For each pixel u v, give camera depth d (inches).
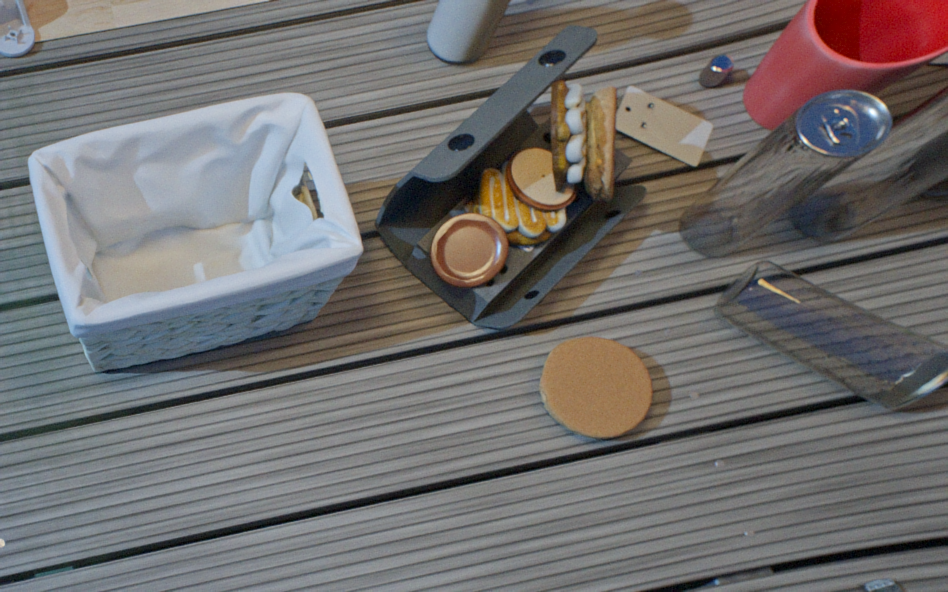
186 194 29.94
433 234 31.17
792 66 32.02
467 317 31.94
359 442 30.75
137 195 29.57
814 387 31.46
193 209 30.56
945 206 33.47
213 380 31.41
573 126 27.73
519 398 31.27
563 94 28.22
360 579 29.36
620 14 36.05
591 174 29.55
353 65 35.33
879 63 33.55
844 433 30.99
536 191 30.10
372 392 31.29
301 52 35.49
